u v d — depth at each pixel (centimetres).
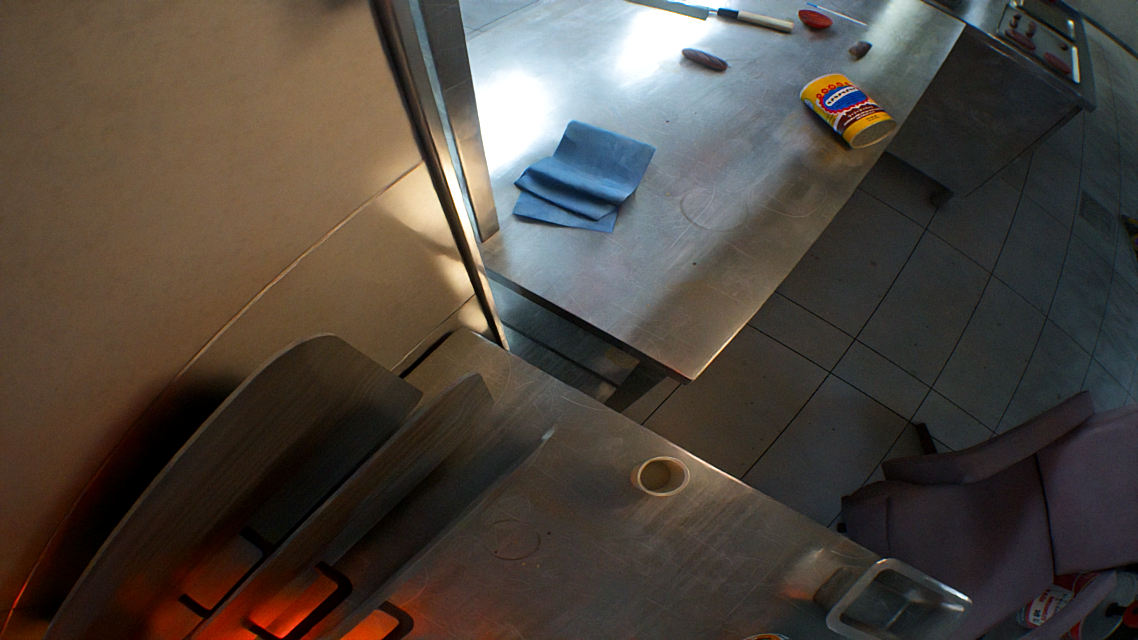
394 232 39.7
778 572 56.5
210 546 35.7
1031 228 169.4
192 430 36.2
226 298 29.7
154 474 35.2
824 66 76.6
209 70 16.7
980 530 93.8
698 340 62.4
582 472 60.2
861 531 105.1
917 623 49.5
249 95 19.6
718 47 77.0
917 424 147.2
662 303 63.6
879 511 102.1
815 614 54.7
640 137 70.5
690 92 73.4
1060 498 95.5
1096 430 89.3
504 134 70.6
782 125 71.8
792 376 152.6
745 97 73.4
